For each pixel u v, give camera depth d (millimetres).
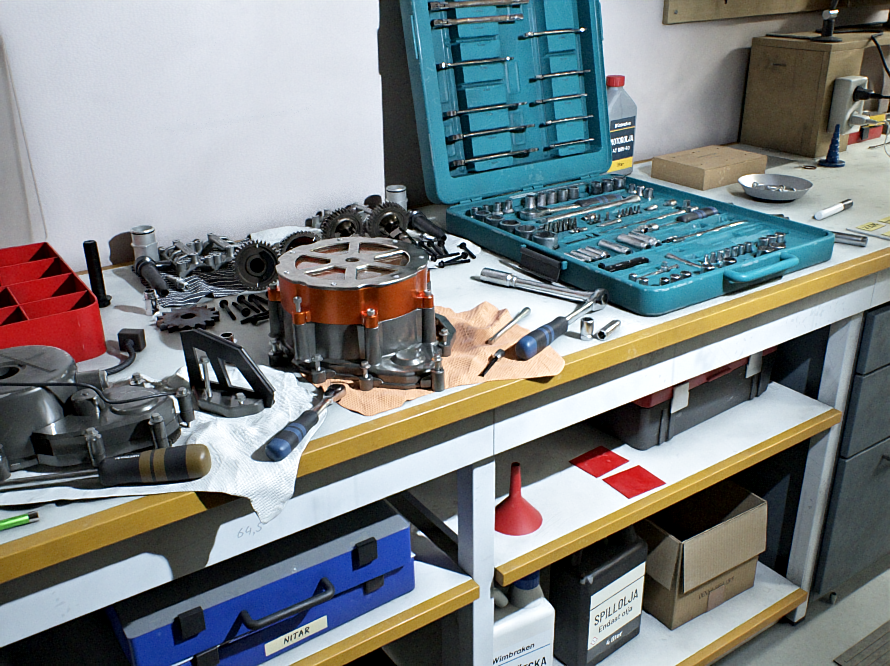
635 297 1291
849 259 1507
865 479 1877
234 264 1392
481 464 1221
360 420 1026
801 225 1543
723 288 1351
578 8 1841
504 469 1555
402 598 1254
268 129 1621
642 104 2141
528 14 1777
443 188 1680
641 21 2050
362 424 1017
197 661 1070
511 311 1319
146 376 1124
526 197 1713
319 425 1012
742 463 1576
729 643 1777
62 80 1400
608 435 1656
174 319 1288
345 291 1081
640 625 1822
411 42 1615
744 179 1897
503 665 1523
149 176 1527
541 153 1842
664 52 2125
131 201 1524
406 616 1221
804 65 2150
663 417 1589
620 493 1483
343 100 1688
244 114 1586
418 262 1154
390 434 1022
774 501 1977
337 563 1149
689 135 2272
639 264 1410
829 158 2111
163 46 1469
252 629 1068
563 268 1397
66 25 1378
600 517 1422
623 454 1594
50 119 1409
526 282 1384
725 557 1795
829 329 1753
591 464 1562
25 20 1344
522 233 1513
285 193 1683
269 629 1129
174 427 987
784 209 1787
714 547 1768
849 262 1493
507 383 1106
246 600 1087
